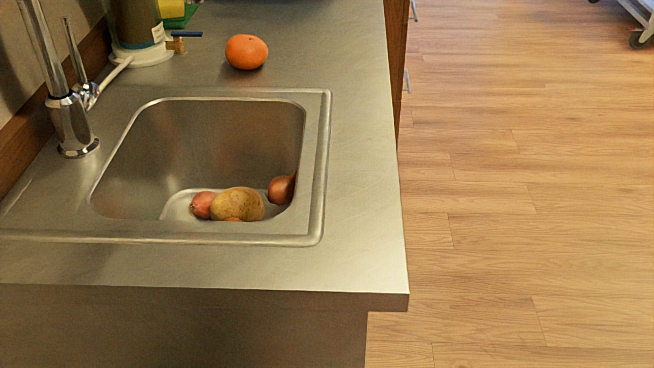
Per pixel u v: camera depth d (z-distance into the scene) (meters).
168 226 0.638
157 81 0.911
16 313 0.608
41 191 0.690
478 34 3.130
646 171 2.145
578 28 3.173
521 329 1.585
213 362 0.650
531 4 3.459
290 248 0.612
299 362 0.643
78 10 0.905
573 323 1.600
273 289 0.567
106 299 0.588
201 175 0.946
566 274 1.744
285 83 0.903
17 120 0.728
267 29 1.068
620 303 1.655
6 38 0.721
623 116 2.450
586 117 2.447
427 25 3.235
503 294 1.684
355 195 0.681
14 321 0.617
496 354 1.522
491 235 1.881
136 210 0.818
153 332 0.620
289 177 0.878
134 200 0.812
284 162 0.922
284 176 0.887
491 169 2.165
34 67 0.784
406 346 1.544
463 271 1.757
